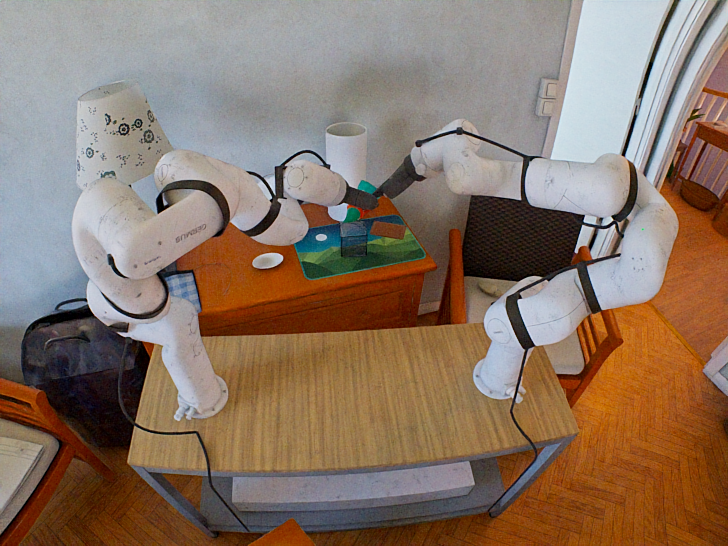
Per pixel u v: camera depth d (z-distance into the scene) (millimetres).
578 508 1305
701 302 2179
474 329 1112
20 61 854
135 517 1240
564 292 653
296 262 1234
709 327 2009
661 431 1524
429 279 1960
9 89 882
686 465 1389
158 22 931
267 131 1269
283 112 1245
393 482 1204
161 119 1122
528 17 1238
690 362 1816
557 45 1341
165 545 1178
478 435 871
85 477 1326
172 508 1293
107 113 782
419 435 874
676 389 1692
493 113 1475
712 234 2828
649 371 1790
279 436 863
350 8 1084
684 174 4281
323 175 773
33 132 975
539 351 1052
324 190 786
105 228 460
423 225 1732
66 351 1112
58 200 1141
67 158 1071
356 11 1096
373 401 940
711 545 1173
